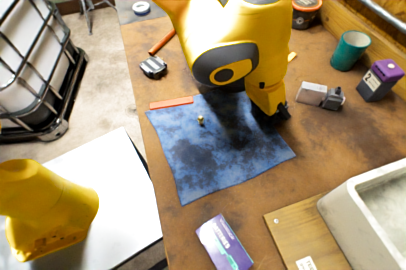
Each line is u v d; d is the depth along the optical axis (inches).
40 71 59.80
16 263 20.84
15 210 15.50
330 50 29.84
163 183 20.23
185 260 16.86
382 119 23.51
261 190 19.66
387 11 24.06
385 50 25.05
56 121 63.85
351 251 15.08
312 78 27.06
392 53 24.41
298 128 23.14
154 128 23.57
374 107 24.41
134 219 22.75
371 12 26.15
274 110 20.01
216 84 14.24
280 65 15.11
